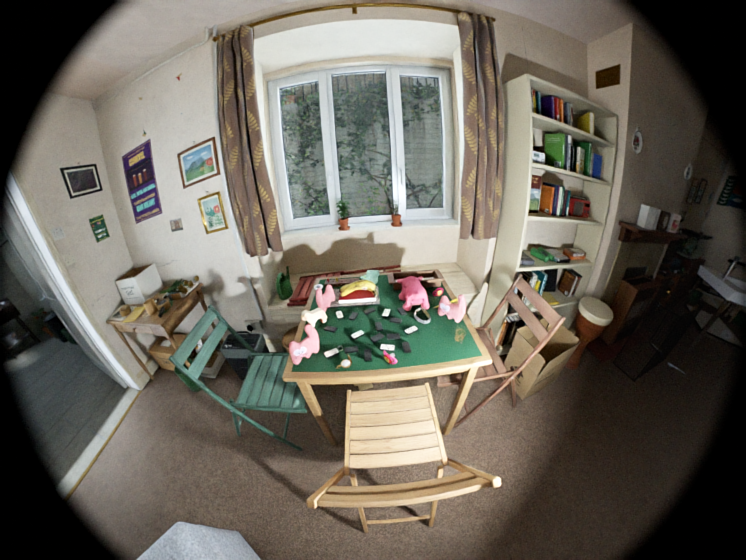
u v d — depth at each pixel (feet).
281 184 5.642
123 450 2.258
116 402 3.263
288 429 3.799
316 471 3.031
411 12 2.223
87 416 2.524
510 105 2.873
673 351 3.139
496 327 4.754
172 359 2.136
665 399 2.237
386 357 2.438
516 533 1.588
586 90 2.636
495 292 4.770
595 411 2.949
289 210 6.016
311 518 2.211
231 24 2.005
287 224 6.208
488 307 5.147
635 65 1.415
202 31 1.932
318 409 2.863
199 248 4.344
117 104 2.187
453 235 6.407
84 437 2.045
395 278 4.167
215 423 3.651
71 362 3.925
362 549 1.772
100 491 1.356
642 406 2.439
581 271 4.388
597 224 3.431
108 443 2.223
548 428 3.090
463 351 2.526
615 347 4.184
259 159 3.360
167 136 2.971
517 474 2.495
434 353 2.555
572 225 4.419
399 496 1.098
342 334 2.967
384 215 6.359
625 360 3.721
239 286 4.880
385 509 2.394
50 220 1.670
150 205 3.649
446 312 3.020
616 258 3.576
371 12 2.229
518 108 2.698
